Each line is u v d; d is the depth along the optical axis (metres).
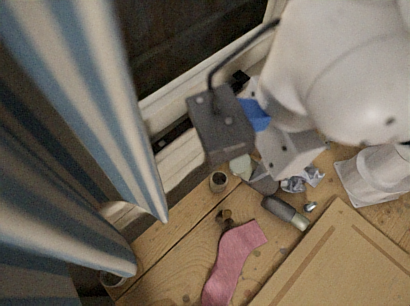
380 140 0.170
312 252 0.585
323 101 0.165
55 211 0.135
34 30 0.101
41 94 0.156
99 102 0.124
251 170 0.358
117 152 0.189
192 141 0.438
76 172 0.265
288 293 0.544
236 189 0.657
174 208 0.626
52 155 0.228
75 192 0.272
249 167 0.352
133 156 0.168
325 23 0.161
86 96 0.127
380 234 0.613
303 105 0.207
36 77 0.139
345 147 0.735
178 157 0.441
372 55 0.146
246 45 0.196
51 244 0.121
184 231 0.601
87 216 0.203
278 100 0.219
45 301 0.223
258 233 0.604
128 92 0.115
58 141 0.213
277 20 0.209
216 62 0.410
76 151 0.228
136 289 0.540
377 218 0.641
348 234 0.609
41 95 0.157
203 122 0.231
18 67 0.136
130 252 0.304
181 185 0.715
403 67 0.141
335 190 0.671
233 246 0.584
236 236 0.591
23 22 0.100
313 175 0.650
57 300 0.244
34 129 0.195
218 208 0.631
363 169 0.617
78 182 0.284
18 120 0.183
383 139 0.170
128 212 0.570
